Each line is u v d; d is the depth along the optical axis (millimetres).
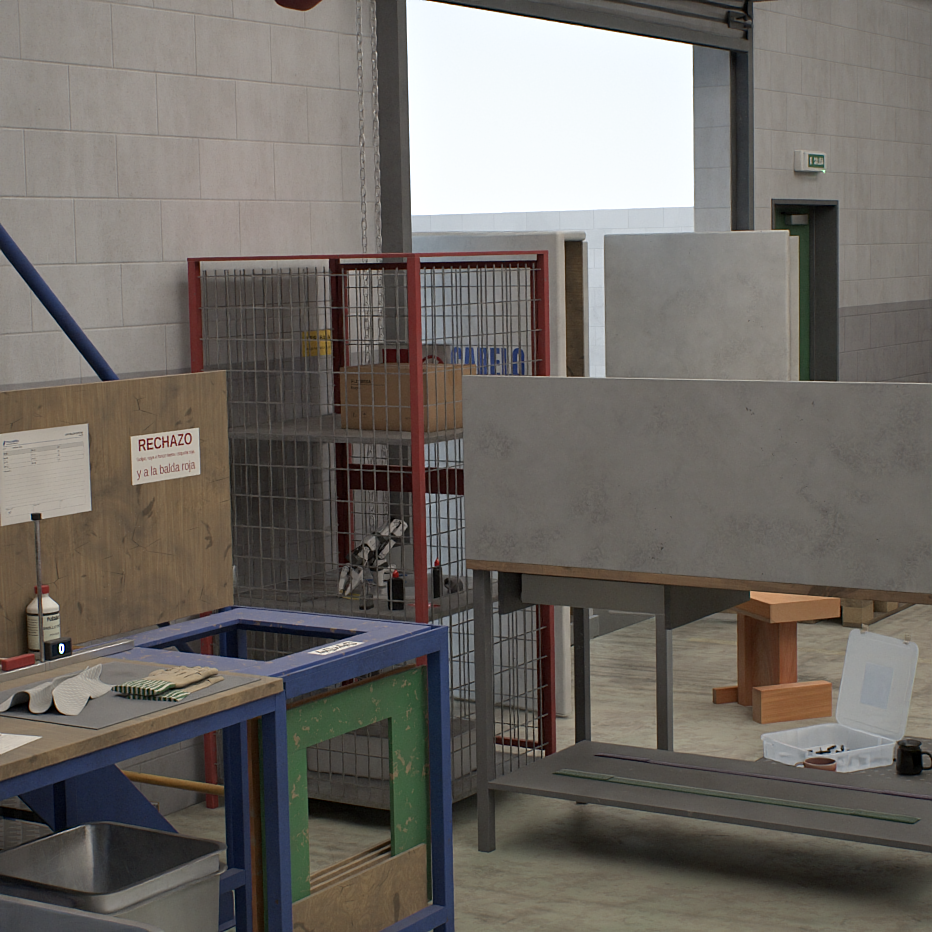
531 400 5911
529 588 6193
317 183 7227
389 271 7564
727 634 9554
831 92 11170
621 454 5771
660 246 9770
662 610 5957
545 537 5932
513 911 5626
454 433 6331
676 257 9743
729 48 9803
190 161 6639
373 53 7353
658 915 5568
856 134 11502
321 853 6207
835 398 5410
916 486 5314
